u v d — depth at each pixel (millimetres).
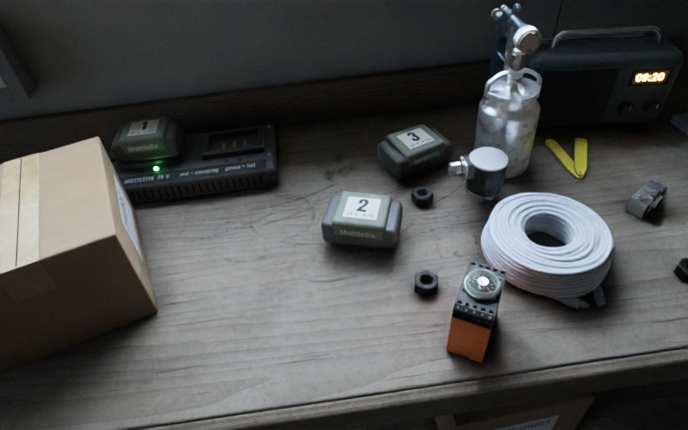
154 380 600
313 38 902
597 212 760
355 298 671
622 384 593
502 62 792
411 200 811
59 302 590
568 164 843
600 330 608
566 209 689
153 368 613
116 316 645
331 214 724
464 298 544
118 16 833
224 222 804
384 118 1002
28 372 621
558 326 616
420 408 569
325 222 713
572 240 664
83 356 633
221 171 840
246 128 917
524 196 719
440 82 974
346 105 984
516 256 636
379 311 653
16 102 916
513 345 601
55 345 629
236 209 825
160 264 744
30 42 844
